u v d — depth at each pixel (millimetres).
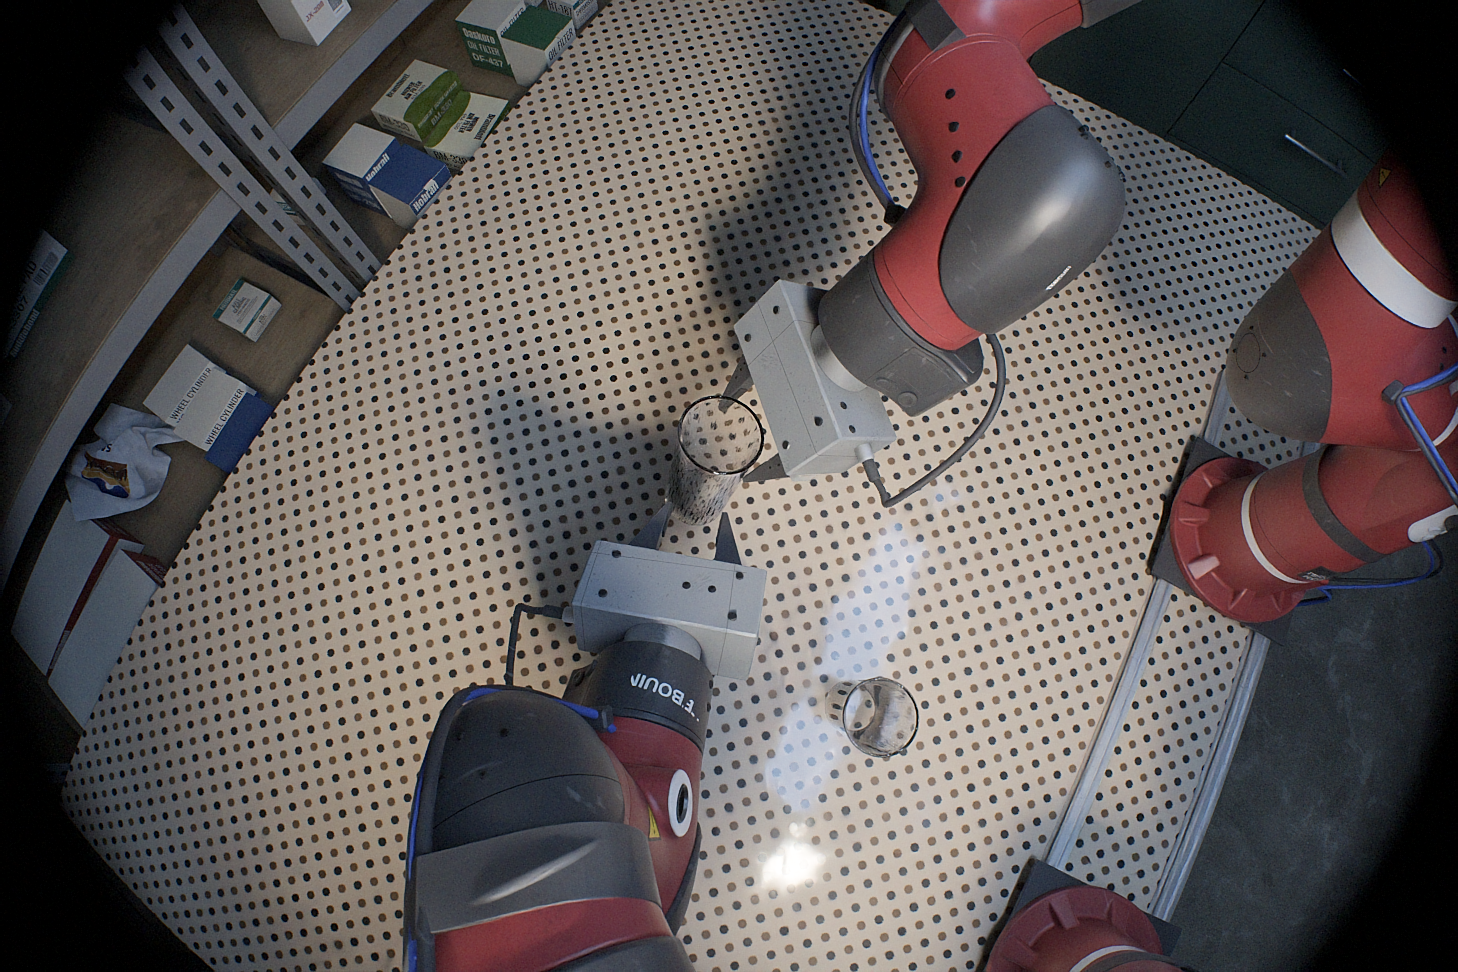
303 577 754
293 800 688
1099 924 617
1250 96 1173
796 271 870
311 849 675
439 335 839
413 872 192
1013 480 799
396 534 770
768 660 739
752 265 871
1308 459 616
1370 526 537
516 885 186
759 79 958
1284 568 642
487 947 175
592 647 465
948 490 794
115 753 691
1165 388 836
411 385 820
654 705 374
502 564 763
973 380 402
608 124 932
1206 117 1273
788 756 713
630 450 802
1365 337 376
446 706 255
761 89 953
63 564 909
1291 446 818
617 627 440
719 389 824
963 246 330
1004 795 704
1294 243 907
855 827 695
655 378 827
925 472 800
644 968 173
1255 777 1419
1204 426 815
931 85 342
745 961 657
